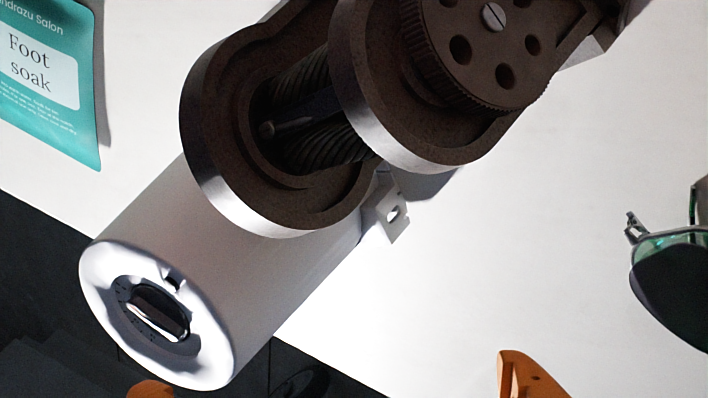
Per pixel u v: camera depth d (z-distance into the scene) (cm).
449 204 54.9
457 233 55.7
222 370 51.6
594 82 47.2
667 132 46.8
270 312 51.6
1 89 66.0
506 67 39.6
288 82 43.0
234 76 43.7
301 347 66.7
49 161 68.8
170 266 49.2
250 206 42.4
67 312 240.5
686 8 43.5
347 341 64.4
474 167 52.9
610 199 50.1
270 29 44.5
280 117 42.9
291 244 52.0
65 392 228.3
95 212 69.4
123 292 52.5
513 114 40.8
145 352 53.9
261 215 42.6
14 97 65.7
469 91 38.2
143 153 64.1
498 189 52.9
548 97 48.8
